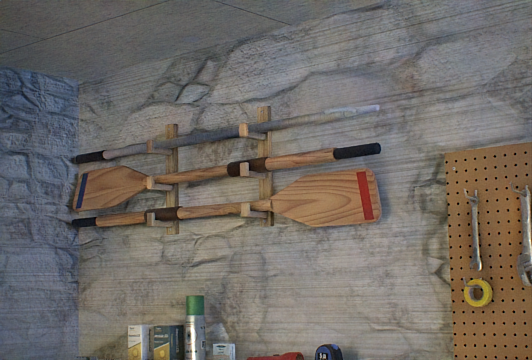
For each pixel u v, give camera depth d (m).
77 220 3.091
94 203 3.045
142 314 2.964
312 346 2.521
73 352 3.136
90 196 3.071
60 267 3.130
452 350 2.249
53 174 3.147
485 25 2.262
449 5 2.331
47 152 3.137
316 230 2.543
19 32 2.666
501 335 2.145
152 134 3.001
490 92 2.239
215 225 2.789
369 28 2.483
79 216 3.207
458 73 2.299
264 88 2.707
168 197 2.901
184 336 2.835
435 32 2.351
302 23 2.634
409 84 2.388
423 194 2.336
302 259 2.566
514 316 2.128
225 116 2.798
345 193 2.403
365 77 2.479
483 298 2.149
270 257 2.641
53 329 3.084
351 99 2.503
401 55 2.411
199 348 2.630
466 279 2.214
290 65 2.650
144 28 2.657
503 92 2.217
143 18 2.561
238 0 2.424
